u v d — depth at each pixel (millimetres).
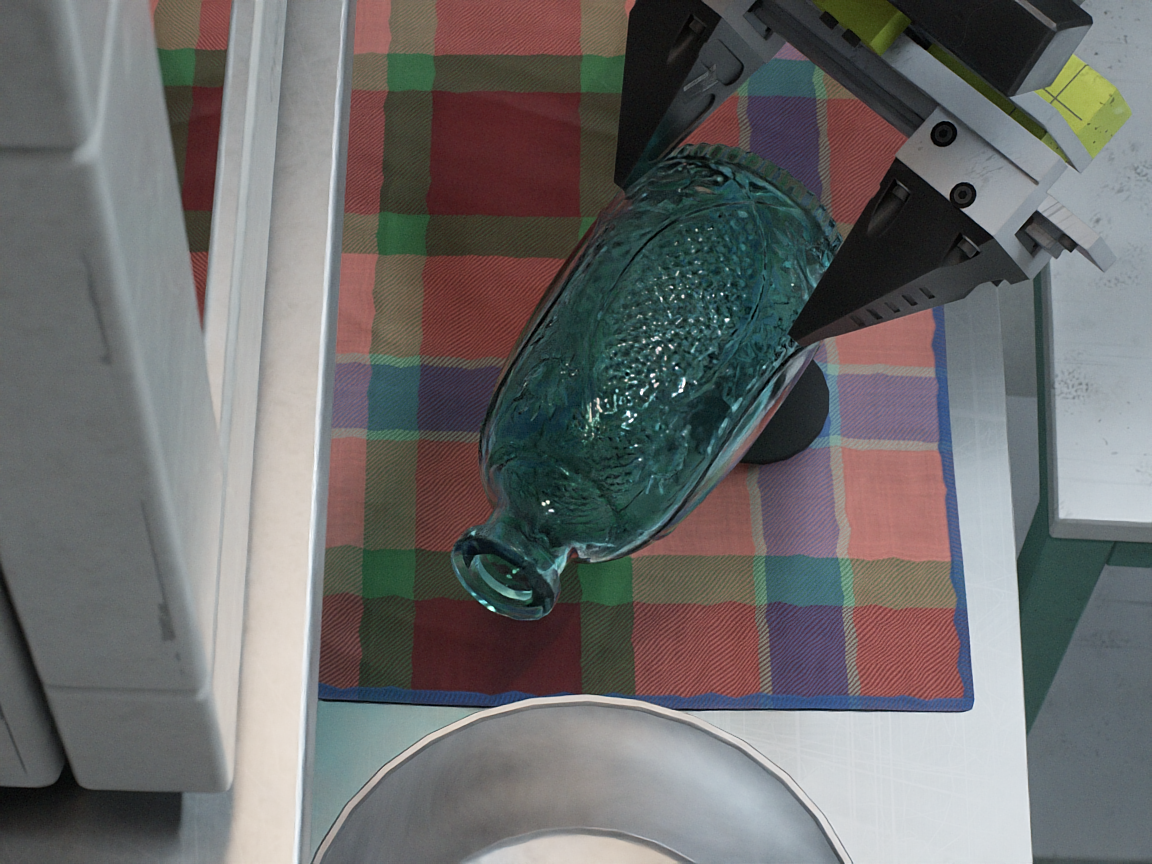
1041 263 867
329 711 963
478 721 855
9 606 464
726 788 865
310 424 578
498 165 1063
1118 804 1644
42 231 353
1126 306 1158
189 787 521
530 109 1076
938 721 966
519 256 1046
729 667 972
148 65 383
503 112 1075
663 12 910
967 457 1013
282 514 568
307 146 608
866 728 964
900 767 958
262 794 541
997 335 1036
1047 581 1161
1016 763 959
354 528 994
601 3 1100
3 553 436
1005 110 854
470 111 1074
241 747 545
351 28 634
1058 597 1174
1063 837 1634
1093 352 1148
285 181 604
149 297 392
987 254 847
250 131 537
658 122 912
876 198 862
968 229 842
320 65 618
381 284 1039
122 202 362
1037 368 1187
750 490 1004
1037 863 1639
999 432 1017
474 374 1023
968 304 1042
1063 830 1636
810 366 1015
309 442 576
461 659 972
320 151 608
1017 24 790
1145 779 1651
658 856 893
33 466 409
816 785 954
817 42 896
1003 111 855
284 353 585
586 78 1083
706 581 987
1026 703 1272
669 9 909
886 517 1000
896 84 874
